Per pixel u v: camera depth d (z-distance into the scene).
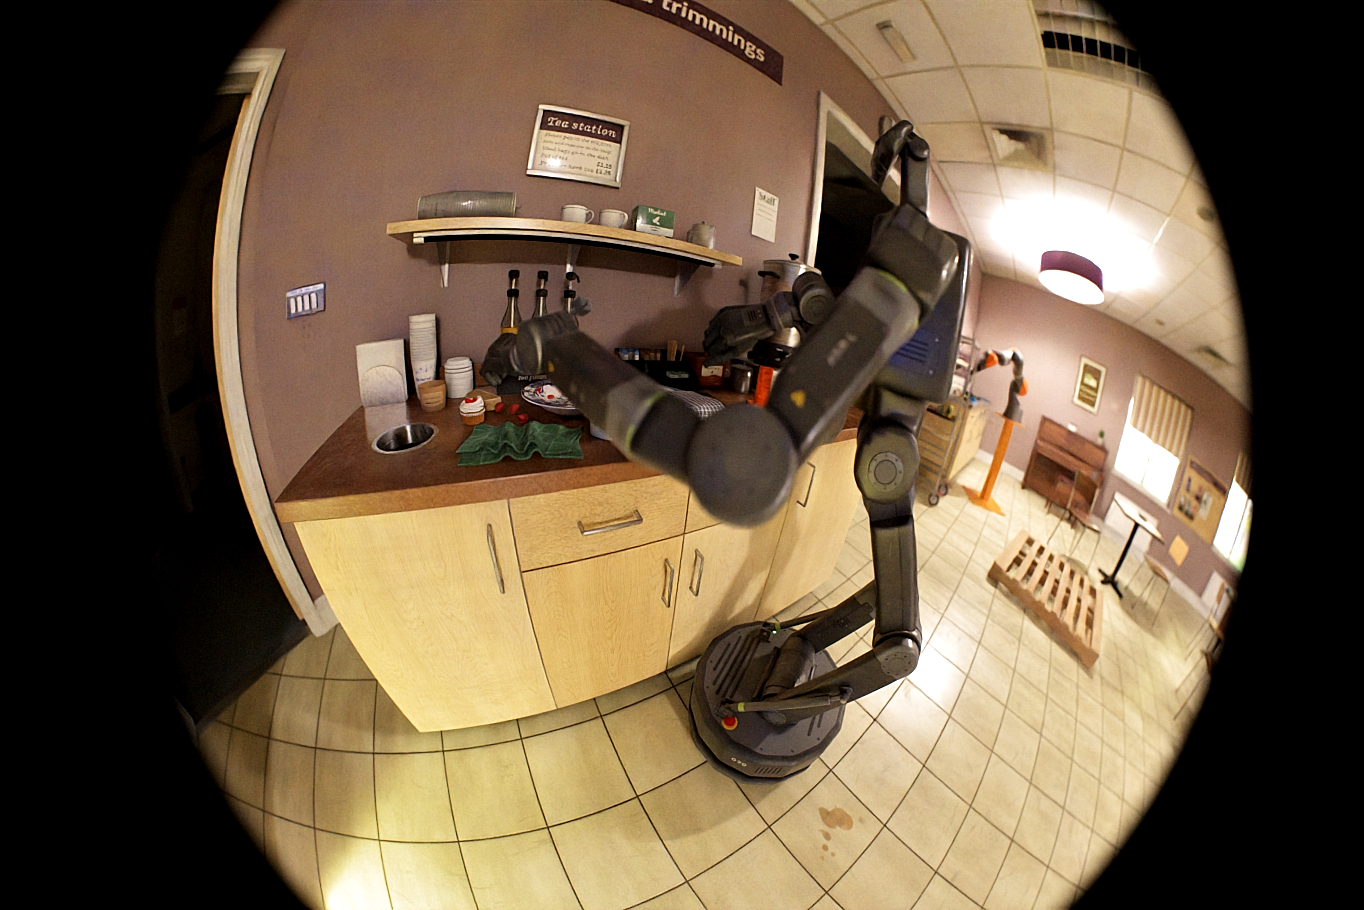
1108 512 1.933
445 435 0.583
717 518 0.253
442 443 0.550
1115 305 1.426
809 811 0.608
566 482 0.557
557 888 0.334
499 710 0.673
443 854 0.280
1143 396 1.295
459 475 0.465
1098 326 1.966
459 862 0.285
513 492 0.506
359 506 0.346
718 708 0.761
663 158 0.977
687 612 0.936
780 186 1.269
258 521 0.442
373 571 0.402
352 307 0.595
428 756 0.531
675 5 0.678
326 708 0.414
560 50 0.618
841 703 0.580
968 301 3.487
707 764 0.777
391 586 0.431
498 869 0.322
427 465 0.468
